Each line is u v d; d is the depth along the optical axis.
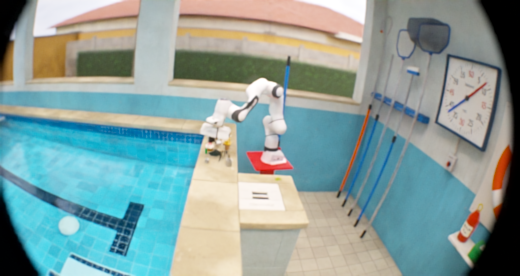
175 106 2.515
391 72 2.297
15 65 2.008
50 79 2.319
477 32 0.980
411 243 1.627
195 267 0.846
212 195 1.364
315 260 1.896
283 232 1.258
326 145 2.811
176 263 0.845
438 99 1.557
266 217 1.231
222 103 1.614
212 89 2.486
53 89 2.265
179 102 2.504
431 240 1.376
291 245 1.303
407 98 1.875
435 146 1.574
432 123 1.634
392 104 2.078
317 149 2.819
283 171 2.885
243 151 2.754
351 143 2.832
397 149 2.142
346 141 2.816
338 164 2.920
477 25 0.960
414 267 1.465
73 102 2.366
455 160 1.276
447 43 1.307
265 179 1.609
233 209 1.267
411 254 1.574
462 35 1.166
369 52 2.452
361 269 1.750
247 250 1.290
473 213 0.902
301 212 1.297
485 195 0.901
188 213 1.176
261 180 1.591
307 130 2.725
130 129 2.299
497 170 0.774
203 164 1.698
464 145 1.220
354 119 2.724
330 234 2.251
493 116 0.897
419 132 1.812
